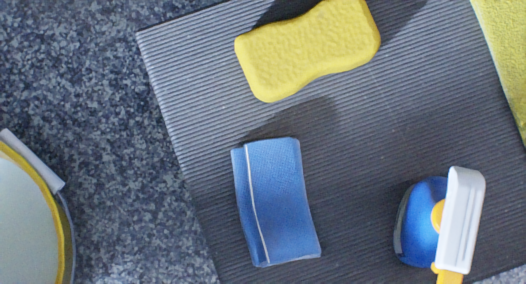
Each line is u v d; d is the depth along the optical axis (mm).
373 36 1086
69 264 1394
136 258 1520
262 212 1091
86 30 1552
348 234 1112
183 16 1133
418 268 1110
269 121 1123
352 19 1087
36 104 1540
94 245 1521
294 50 1082
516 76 1121
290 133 1122
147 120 1540
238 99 1125
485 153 1124
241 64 1111
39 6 1554
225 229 1111
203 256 1522
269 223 1090
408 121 1126
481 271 1111
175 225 1526
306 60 1082
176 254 1521
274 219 1090
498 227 1116
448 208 903
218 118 1122
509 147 1125
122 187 1530
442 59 1133
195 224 1526
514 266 1114
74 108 1540
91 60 1548
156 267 1519
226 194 1114
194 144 1119
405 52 1133
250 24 1133
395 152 1122
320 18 1086
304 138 1122
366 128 1124
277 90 1080
